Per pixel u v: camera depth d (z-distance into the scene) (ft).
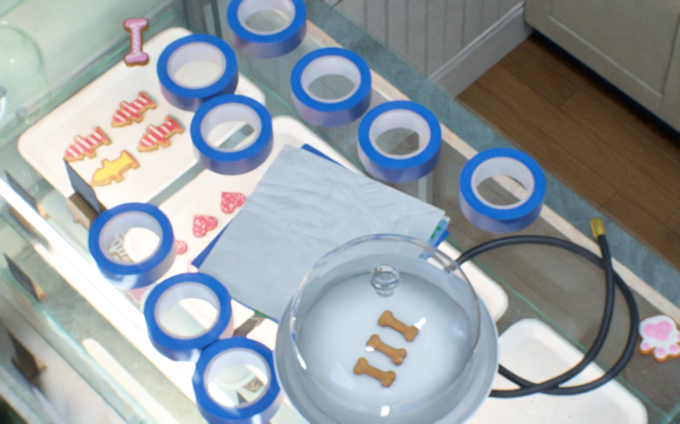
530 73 12.768
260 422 6.552
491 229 7.068
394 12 11.125
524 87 12.690
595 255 6.955
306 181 7.258
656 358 6.677
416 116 7.318
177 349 6.667
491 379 6.254
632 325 6.729
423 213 7.141
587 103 12.580
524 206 7.019
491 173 7.240
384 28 11.158
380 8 10.943
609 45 12.048
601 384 6.609
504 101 12.617
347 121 7.434
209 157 7.222
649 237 11.856
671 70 11.603
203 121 7.339
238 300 6.911
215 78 7.481
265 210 7.174
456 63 12.311
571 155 12.300
